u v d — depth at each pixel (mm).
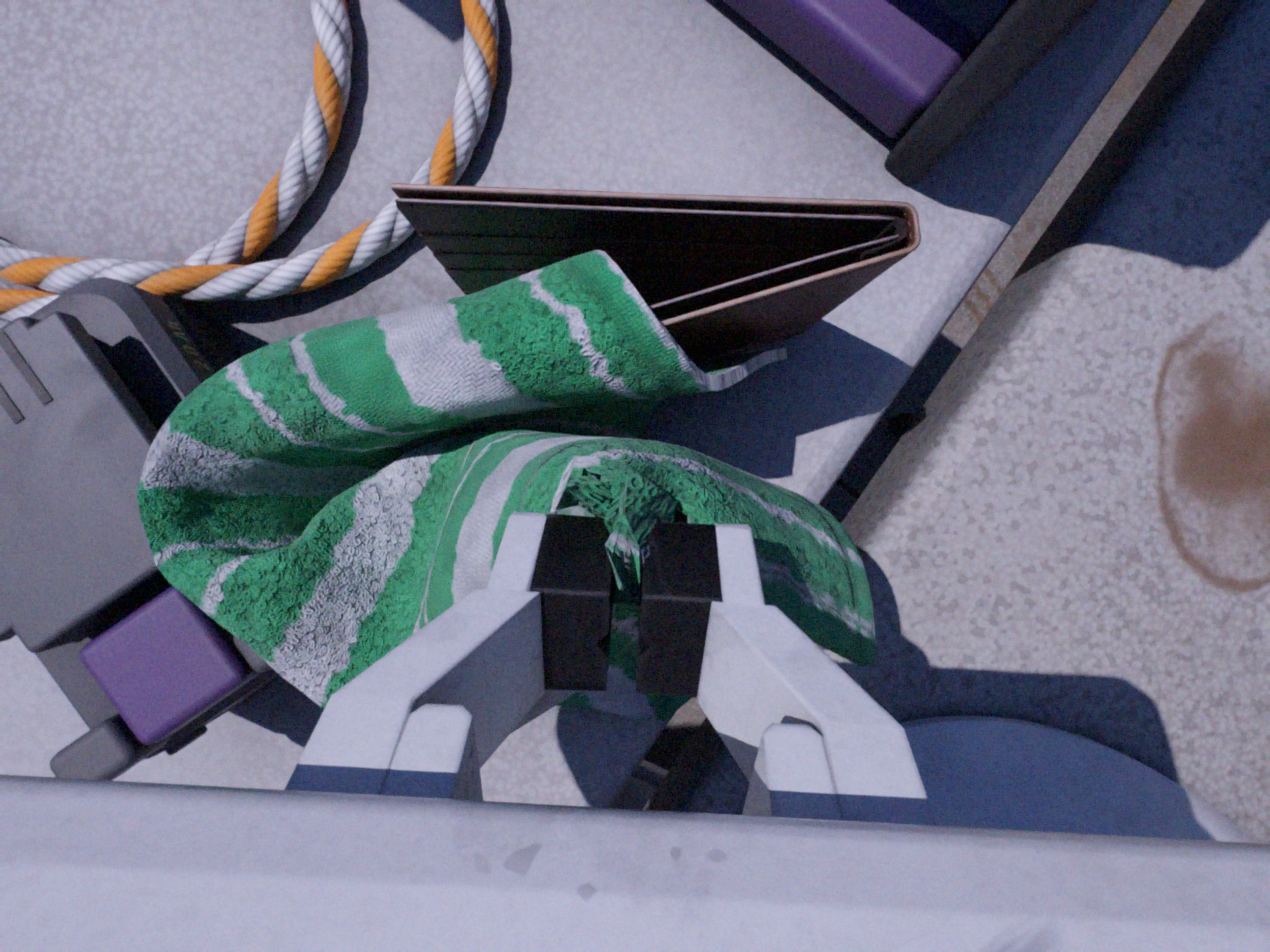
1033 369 237
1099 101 243
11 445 162
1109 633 238
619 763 231
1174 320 239
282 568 144
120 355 180
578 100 231
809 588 116
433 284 229
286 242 227
